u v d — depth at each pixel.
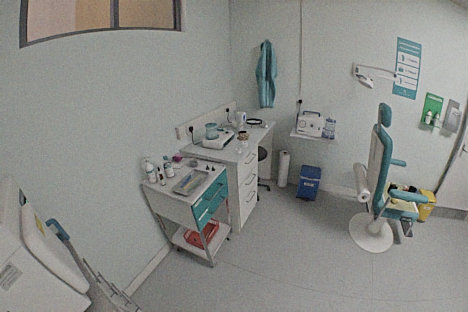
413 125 1.281
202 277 1.248
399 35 0.954
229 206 1.380
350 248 1.370
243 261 1.389
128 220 1.027
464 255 0.732
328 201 1.970
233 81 1.985
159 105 1.133
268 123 1.916
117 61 0.741
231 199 1.448
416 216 0.961
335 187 2.054
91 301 0.319
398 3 0.775
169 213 1.055
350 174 1.895
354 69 1.352
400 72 1.129
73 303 0.244
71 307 0.232
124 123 0.906
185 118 1.418
